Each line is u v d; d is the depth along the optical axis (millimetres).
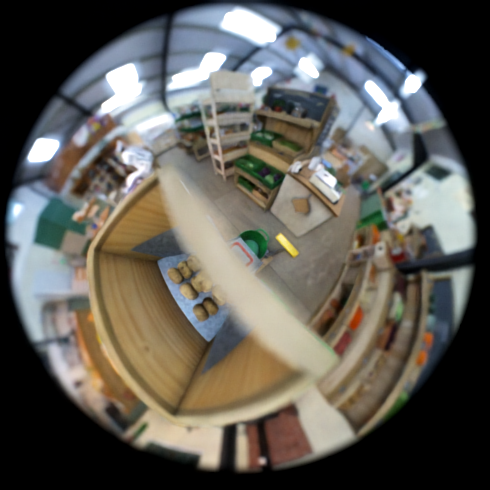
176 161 2463
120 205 117
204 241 89
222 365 105
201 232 93
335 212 642
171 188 119
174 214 101
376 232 862
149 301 179
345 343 335
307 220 1042
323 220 828
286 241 482
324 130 457
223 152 1450
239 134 1077
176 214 101
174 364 84
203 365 116
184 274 335
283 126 710
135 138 1920
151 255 290
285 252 1378
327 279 1197
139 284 184
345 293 979
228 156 1384
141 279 203
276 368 61
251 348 129
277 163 1002
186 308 287
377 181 1550
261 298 72
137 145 2321
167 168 145
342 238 1457
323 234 1484
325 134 530
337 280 1137
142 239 213
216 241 90
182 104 2219
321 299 1087
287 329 60
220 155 1287
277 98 416
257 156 1149
